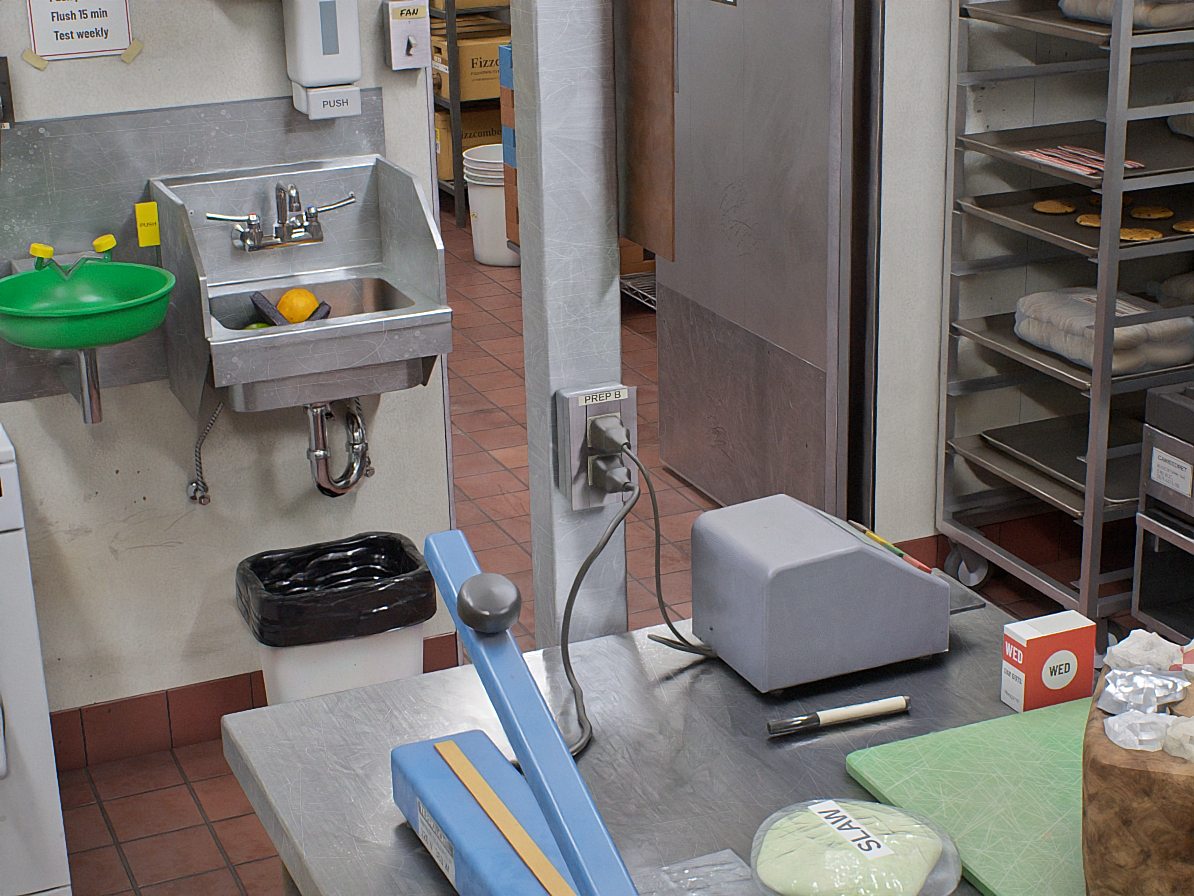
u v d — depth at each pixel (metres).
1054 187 4.086
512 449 5.231
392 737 1.826
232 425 3.601
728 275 4.542
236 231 3.465
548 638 2.048
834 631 1.882
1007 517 4.307
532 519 2.036
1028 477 4.022
